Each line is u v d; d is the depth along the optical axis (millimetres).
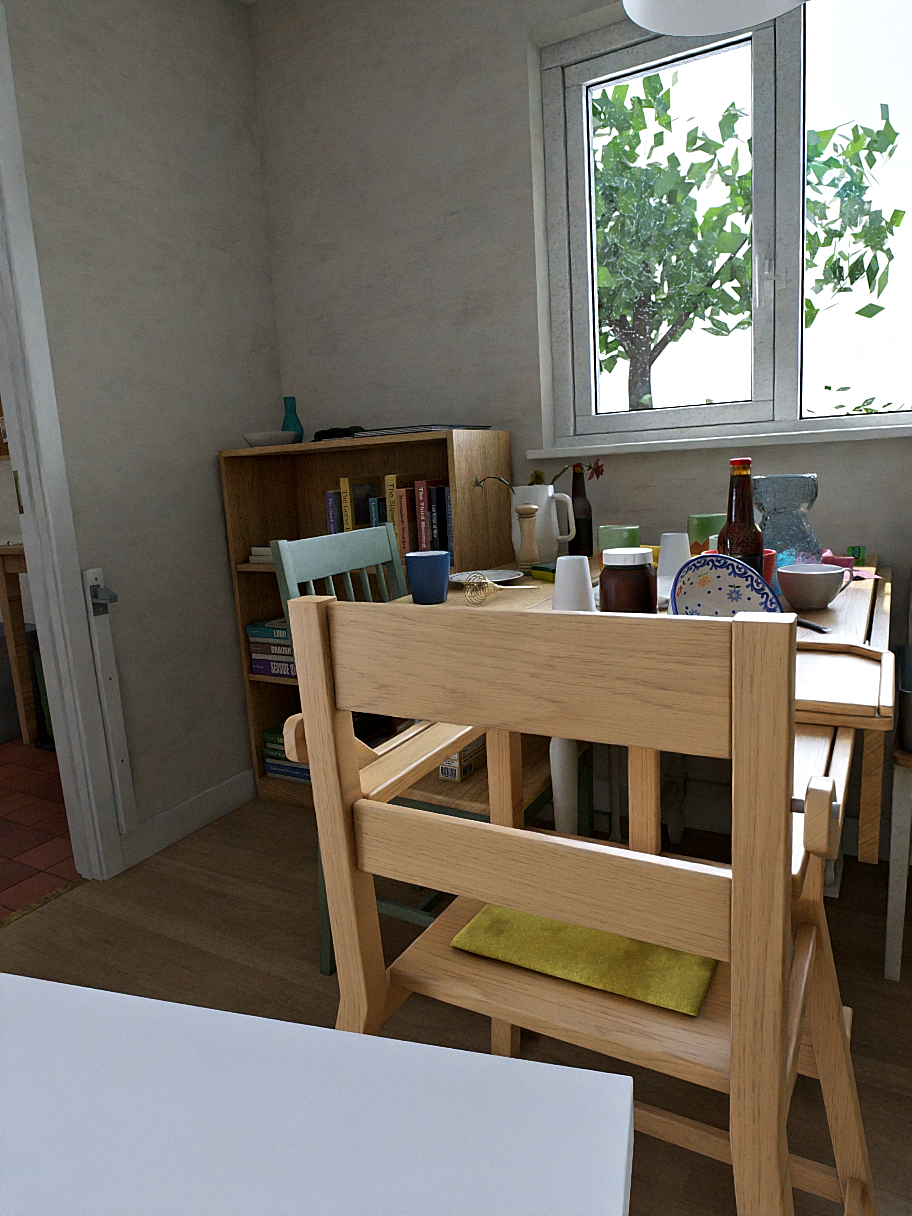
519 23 1923
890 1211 1001
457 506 1893
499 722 538
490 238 2068
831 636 1020
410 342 2246
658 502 1979
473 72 2005
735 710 450
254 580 2372
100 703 1965
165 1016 305
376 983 677
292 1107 257
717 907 493
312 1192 225
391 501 2025
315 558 1497
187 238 2155
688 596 939
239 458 2297
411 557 1420
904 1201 1013
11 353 1771
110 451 1973
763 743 446
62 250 1834
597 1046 596
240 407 2357
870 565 1581
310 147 2288
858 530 1765
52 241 1811
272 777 2418
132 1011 309
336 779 621
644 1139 1139
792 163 1764
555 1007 626
